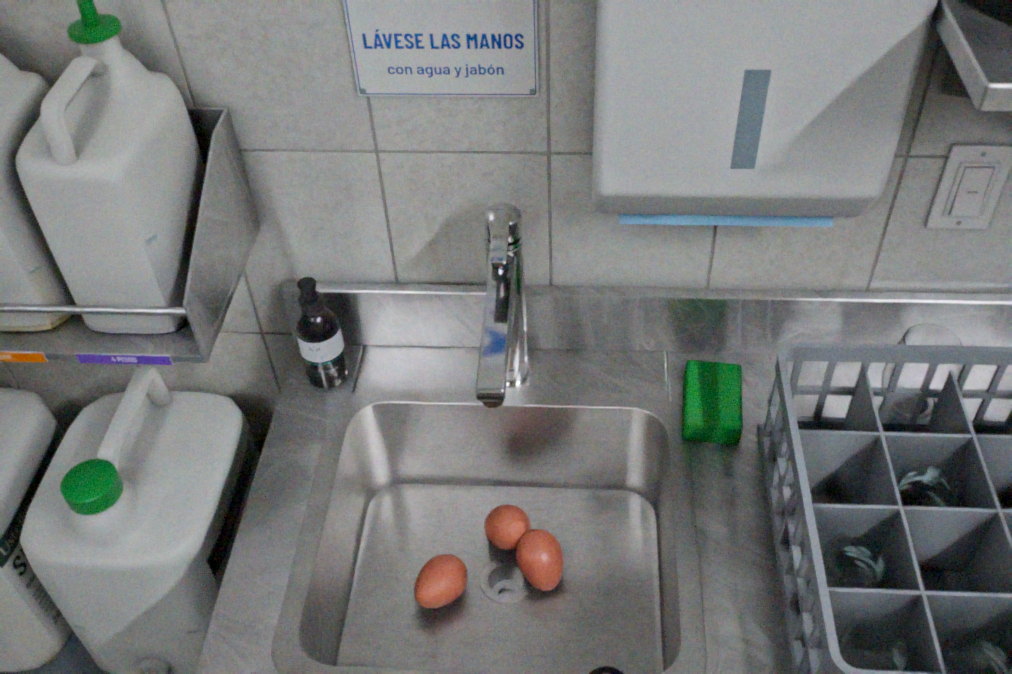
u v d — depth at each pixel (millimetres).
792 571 1064
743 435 1209
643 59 885
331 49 1050
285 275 1285
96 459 1181
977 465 1031
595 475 1346
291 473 1189
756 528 1113
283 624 1044
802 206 1010
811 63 878
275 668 1011
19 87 1023
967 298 1225
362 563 1293
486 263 1153
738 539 1104
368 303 1283
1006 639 953
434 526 1336
